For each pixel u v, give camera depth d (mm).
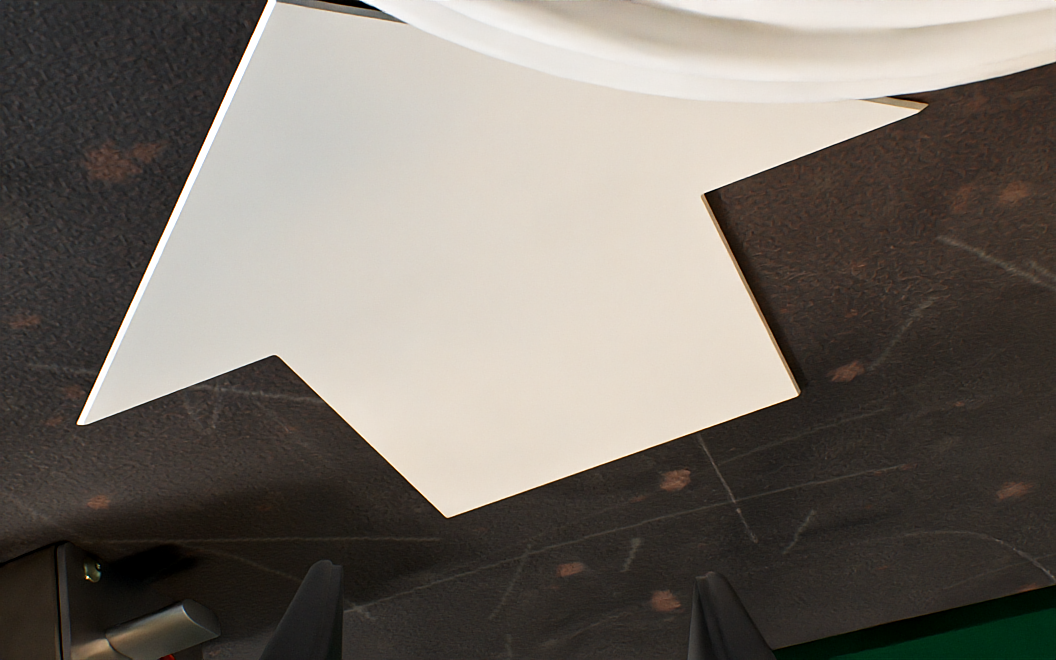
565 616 379
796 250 274
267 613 347
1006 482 365
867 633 2403
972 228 279
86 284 245
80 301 248
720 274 274
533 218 251
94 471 288
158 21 205
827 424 327
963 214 275
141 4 203
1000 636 1892
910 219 273
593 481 327
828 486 350
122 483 293
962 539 386
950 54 149
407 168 236
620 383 296
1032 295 301
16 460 281
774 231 269
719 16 141
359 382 279
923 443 342
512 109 230
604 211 253
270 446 293
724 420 315
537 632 383
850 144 253
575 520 340
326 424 290
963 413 334
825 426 327
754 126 243
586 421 305
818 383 313
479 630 376
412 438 298
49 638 296
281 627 159
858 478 349
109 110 217
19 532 300
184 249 241
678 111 237
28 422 272
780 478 342
